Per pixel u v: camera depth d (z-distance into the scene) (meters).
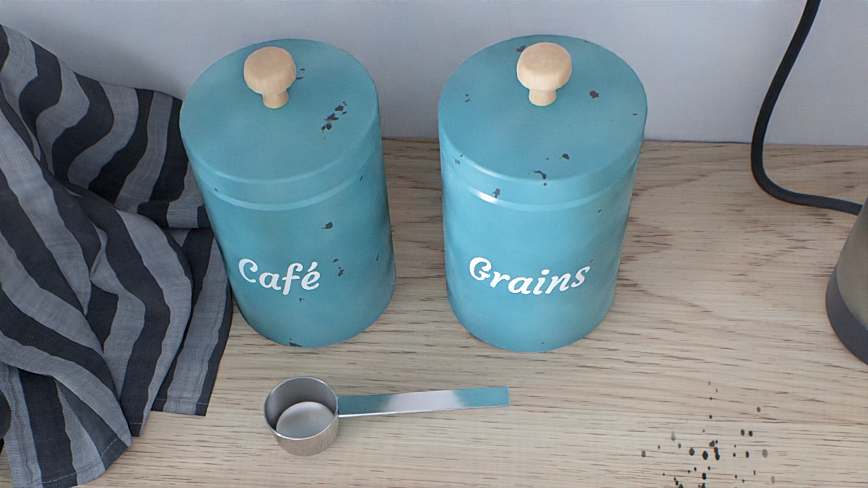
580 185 0.452
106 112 0.574
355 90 0.482
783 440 0.523
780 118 0.602
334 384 0.564
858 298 0.509
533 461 0.531
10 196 0.527
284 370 0.571
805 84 0.580
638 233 0.593
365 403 0.529
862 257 0.497
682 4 0.546
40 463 0.556
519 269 0.500
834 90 0.581
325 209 0.484
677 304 0.567
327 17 0.579
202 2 0.581
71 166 0.602
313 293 0.532
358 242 0.516
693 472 0.520
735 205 0.595
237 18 0.587
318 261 0.512
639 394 0.543
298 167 0.463
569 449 0.532
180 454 0.552
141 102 0.593
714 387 0.541
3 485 0.553
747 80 0.582
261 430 0.555
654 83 0.591
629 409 0.540
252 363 0.575
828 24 0.545
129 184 0.629
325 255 0.510
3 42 0.513
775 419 0.529
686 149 0.618
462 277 0.533
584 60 0.476
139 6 0.588
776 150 0.612
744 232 0.586
